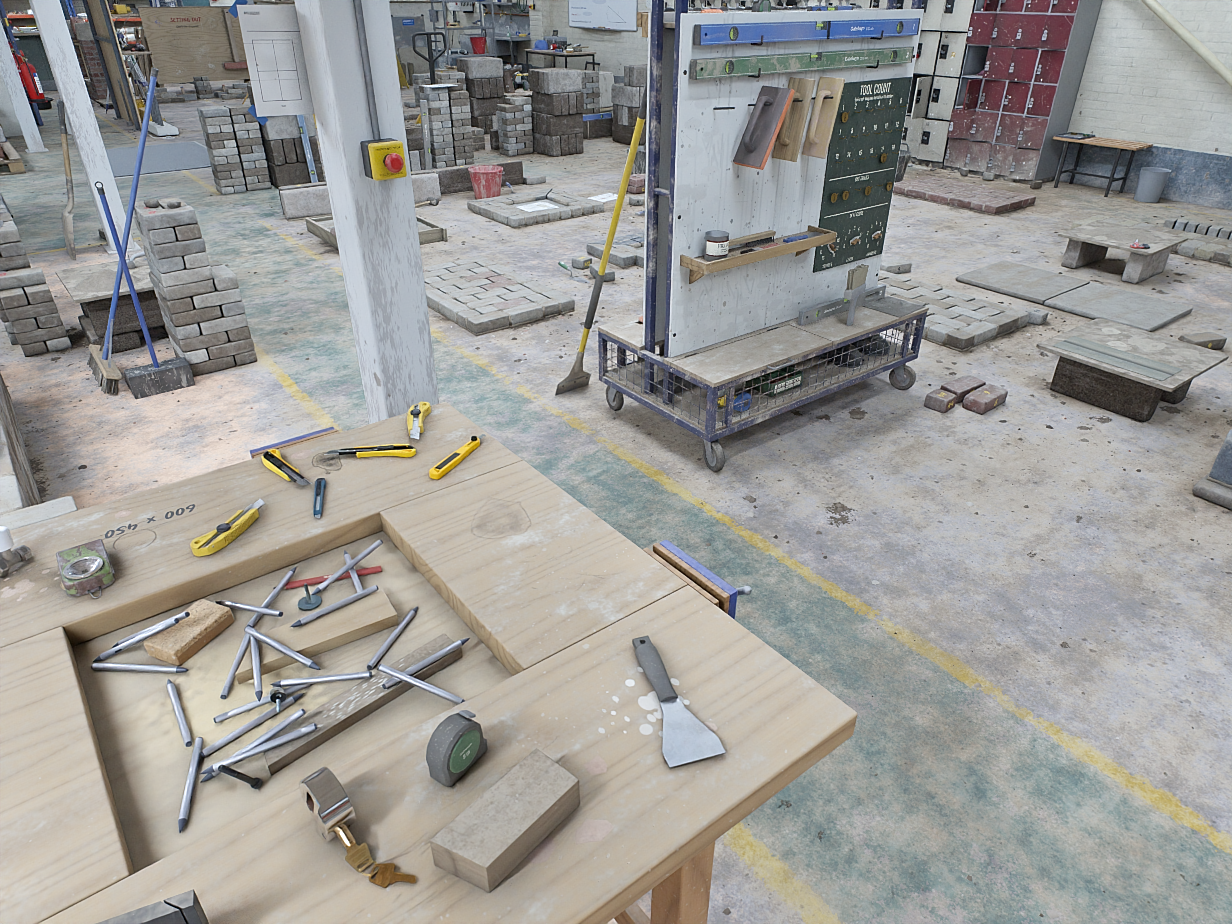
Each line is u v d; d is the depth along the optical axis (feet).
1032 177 25.867
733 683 3.663
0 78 32.193
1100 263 18.675
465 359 13.706
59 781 3.195
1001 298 16.539
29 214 22.051
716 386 9.850
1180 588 8.581
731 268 10.450
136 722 3.639
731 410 10.243
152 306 13.832
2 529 4.244
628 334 11.124
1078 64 24.678
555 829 3.026
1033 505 9.940
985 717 7.052
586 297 16.454
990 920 5.519
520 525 4.723
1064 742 6.823
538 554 4.484
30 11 49.330
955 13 26.026
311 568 4.603
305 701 3.747
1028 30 24.511
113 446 11.077
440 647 3.968
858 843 6.009
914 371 12.564
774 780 3.256
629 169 9.973
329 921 2.724
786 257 11.028
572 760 3.295
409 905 2.773
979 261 18.759
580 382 12.693
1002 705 7.171
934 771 6.564
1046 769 6.586
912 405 12.294
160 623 3.973
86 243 19.643
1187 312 15.715
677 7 8.480
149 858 3.075
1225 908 5.600
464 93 27.216
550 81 28.515
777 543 9.234
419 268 6.419
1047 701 7.214
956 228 21.308
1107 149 25.196
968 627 8.041
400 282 6.368
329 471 5.233
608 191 24.890
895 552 9.100
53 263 18.238
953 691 7.310
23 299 13.315
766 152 9.356
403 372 6.710
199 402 12.250
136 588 4.214
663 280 10.524
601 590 4.220
